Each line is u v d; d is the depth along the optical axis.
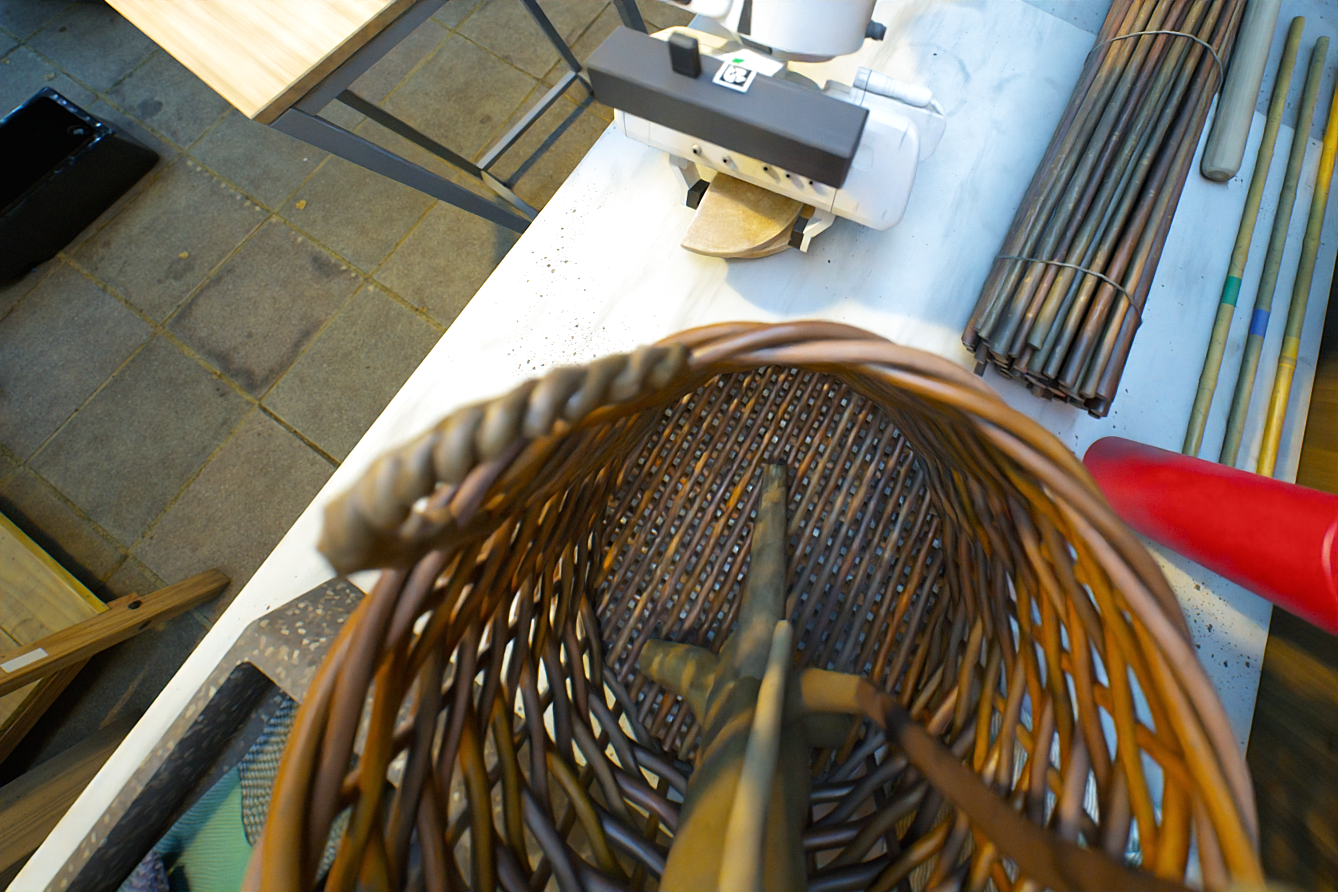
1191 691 0.142
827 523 0.315
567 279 0.369
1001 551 0.242
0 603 0.876
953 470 0.273
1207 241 0.400
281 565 0.304
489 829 0.183
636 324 0.360
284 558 0.306
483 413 0.098
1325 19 0.490
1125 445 0.321
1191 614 0.316
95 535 1.068
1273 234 0.401
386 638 0.143
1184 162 0.332
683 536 0.310
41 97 1.240
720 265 0.377
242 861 0.229
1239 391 0.357
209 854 0.234
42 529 1.068
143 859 0.243
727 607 0.301
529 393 0.105
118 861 0.231
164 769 0.232
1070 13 0.479
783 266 0.379
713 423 0.341
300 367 1.194
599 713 0.263
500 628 0.208
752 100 0.199
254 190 1.334
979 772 0.225
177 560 1.060
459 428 0.095
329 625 0.270
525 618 0.226
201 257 1.269
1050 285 0.296
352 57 0.451
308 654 0.251
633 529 0.312
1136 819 0.161
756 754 0.162
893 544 0.313
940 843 0.222
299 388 1.179
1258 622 0.316
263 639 0.249
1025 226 0.332
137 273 1.250
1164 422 0.353
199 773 0.254
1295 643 0.301
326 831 0.131
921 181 0.407
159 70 1.439
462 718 0.183
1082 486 0.158
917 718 0.275
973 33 0.459
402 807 0.159
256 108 0.411
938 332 0.368
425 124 1.418
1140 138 0.327
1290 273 0.394
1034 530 0.211
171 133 1.377
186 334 1.208
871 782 0.259
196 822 0.242
